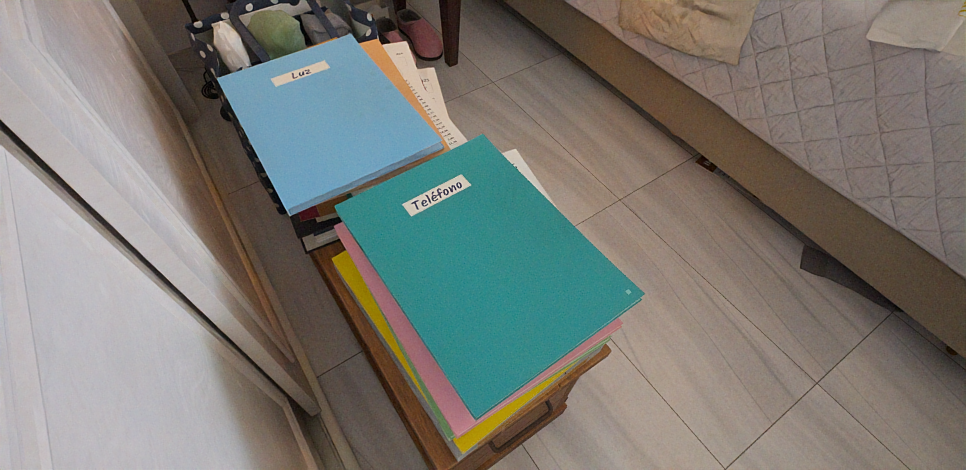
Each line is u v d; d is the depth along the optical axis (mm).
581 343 523
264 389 714
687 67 1154
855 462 903
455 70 1573
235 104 729
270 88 753
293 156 669
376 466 887
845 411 957
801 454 910
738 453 909
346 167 658
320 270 1069
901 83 811
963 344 937
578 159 1348
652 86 1298
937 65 764
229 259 791
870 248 1004
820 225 1074
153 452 307
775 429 935
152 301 453
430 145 681
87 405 265
